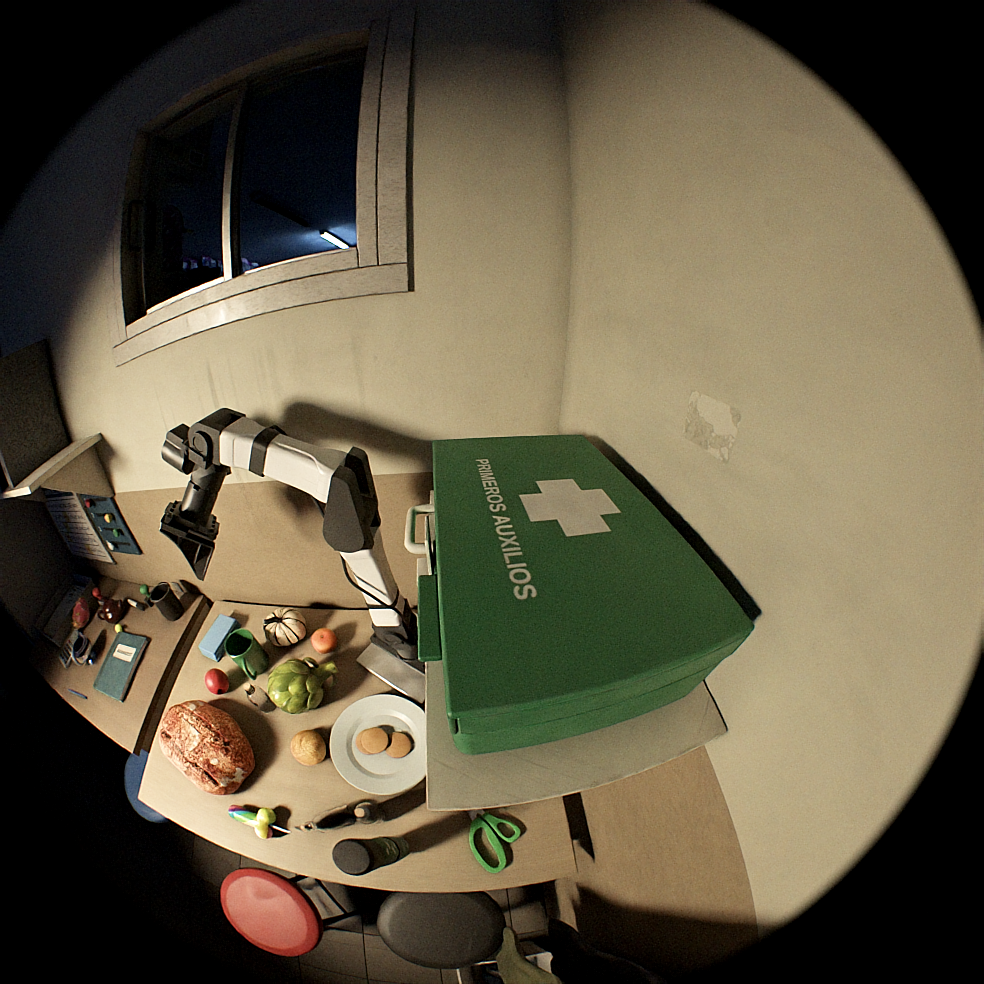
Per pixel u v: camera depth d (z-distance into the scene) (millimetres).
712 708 165
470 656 140
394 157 295
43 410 291
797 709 92
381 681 586
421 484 598
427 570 269
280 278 371
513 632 151
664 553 195
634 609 158
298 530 632
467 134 286
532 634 150
